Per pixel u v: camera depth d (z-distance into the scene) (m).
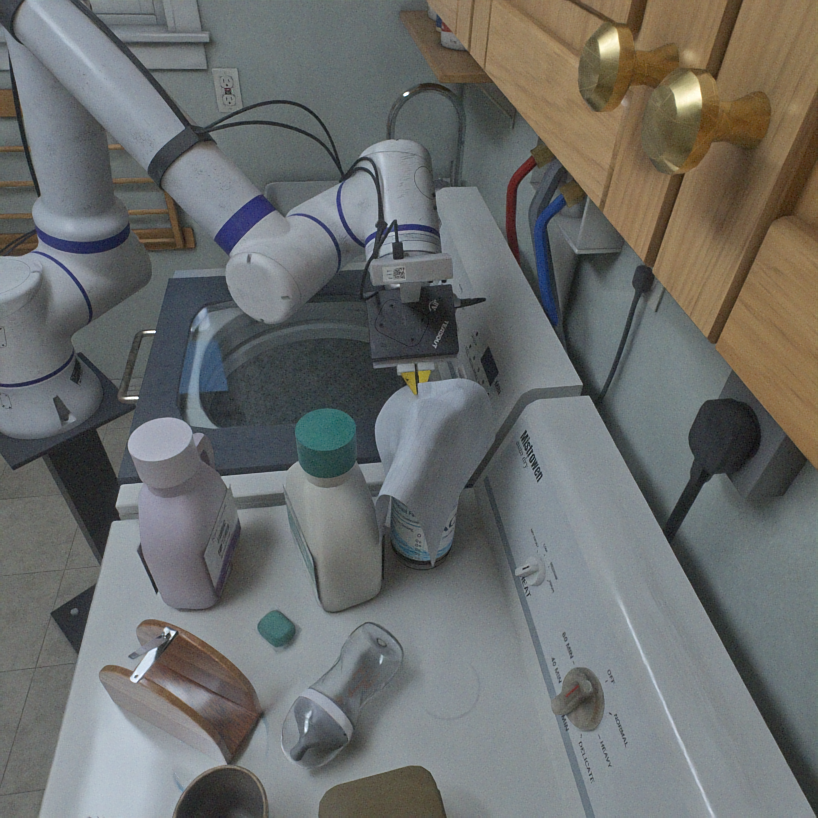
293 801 0.652
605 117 0.306
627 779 0.586
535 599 0.771
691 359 0.817
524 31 0.407
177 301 1.316
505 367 0.950
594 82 0.243
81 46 0.706
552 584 0.745
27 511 2.044
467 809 0.652
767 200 0.201
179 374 1.141
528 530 0.813
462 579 0.854
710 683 0.582
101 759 0.676
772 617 0.699
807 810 0.507
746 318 0.215
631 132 0.282
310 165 1.959
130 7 1.688
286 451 1.009
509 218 1.161
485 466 0.988
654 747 0.564
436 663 0.766
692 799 0.519
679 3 0.240
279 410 1.601
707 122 0.188
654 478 0.933
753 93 0.201
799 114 0.185
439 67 1.298
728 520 0.765
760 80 0.200
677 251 0.253
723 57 0.222
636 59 0.241
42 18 0.697
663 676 0.585
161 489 0.695
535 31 0.390
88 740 0.689
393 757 0.687
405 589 0.840
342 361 1.553
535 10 0.406
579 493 0.747
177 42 1.674
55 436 1.171
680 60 0.242
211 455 0.823
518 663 0.770
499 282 1.096
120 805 0.645
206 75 1.749
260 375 1.493
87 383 1.208
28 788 1.461
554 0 0.375
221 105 1.802
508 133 1.490
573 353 1.201
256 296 0.775
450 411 0.717
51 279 1.095
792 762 0.685
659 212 0.264
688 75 0.190
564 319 1.232
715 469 0.653
